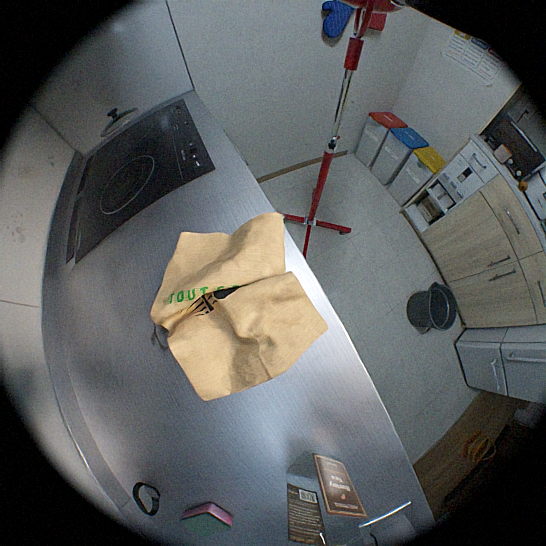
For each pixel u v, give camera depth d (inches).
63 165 12.01
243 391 8.18
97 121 13.76
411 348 37.96
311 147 47.90
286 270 10.14
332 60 22.12
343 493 3.67
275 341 7.73
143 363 8.39
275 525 4.46
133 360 8.40
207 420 7.53
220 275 7.48
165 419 7.33
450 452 24.18
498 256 21.93
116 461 5.36
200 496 5.32
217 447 6.96
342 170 54.93
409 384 34.93
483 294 28.24
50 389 4.87
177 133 14.57
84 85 7.67
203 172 12.32
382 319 40.68
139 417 7.16
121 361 8.30
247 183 12.03
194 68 16.15
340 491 3.79
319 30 15.05
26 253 6.39
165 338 8.92
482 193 21.15
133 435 6.59
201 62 15.70
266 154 43.43
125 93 13.35
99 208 11.96
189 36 10.71
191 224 11.11
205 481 5.91
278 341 7.75
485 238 24.25
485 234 23.95
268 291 7.52
